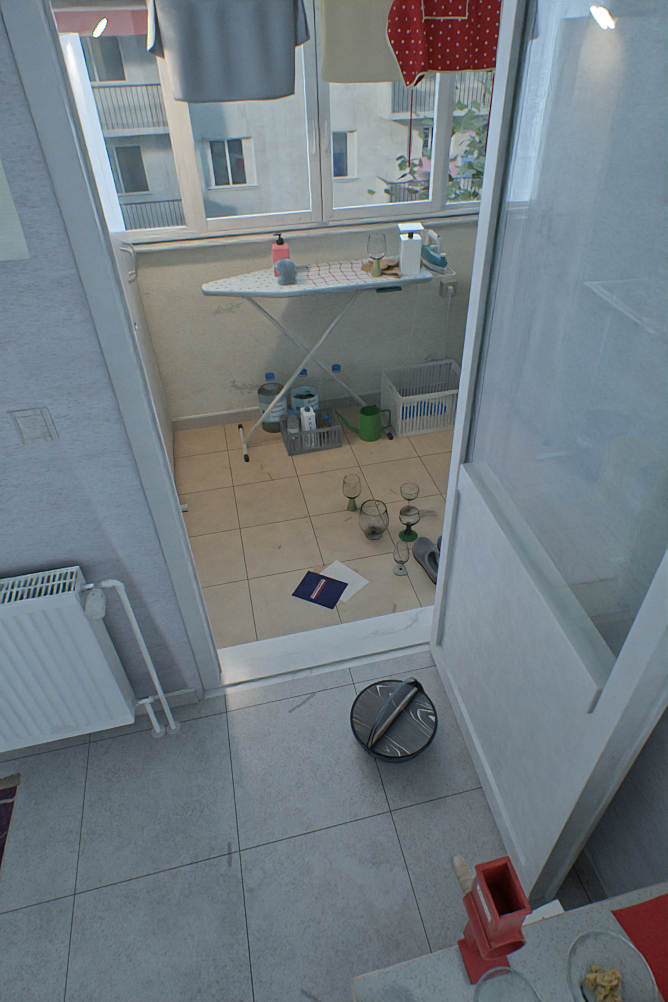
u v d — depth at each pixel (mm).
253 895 1613
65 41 1921
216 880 1642
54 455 1372
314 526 2761
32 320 1181
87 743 1960
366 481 3016
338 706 2045
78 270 1173
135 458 1461
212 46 2017
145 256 2816
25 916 1586
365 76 2343
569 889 1607
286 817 1767
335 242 2981
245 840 1720
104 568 1613
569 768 1208
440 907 1582
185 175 2676
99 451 1393
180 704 2051
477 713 1794
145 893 1622
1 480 1380
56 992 1461
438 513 2813
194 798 1815
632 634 927
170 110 2516
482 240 1255
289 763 1893
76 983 1474
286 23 2024
